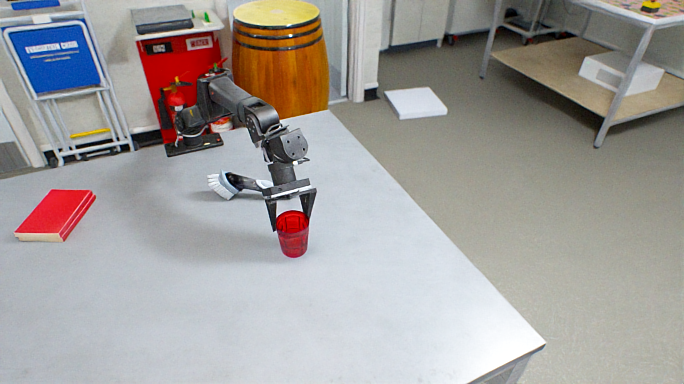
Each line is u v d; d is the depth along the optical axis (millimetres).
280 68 2506
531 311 2034
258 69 2520
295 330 929
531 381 1769
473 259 2282
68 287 1009
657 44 3977
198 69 2919
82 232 1150
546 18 4978
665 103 3191
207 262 1074
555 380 1774
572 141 3199
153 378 843
